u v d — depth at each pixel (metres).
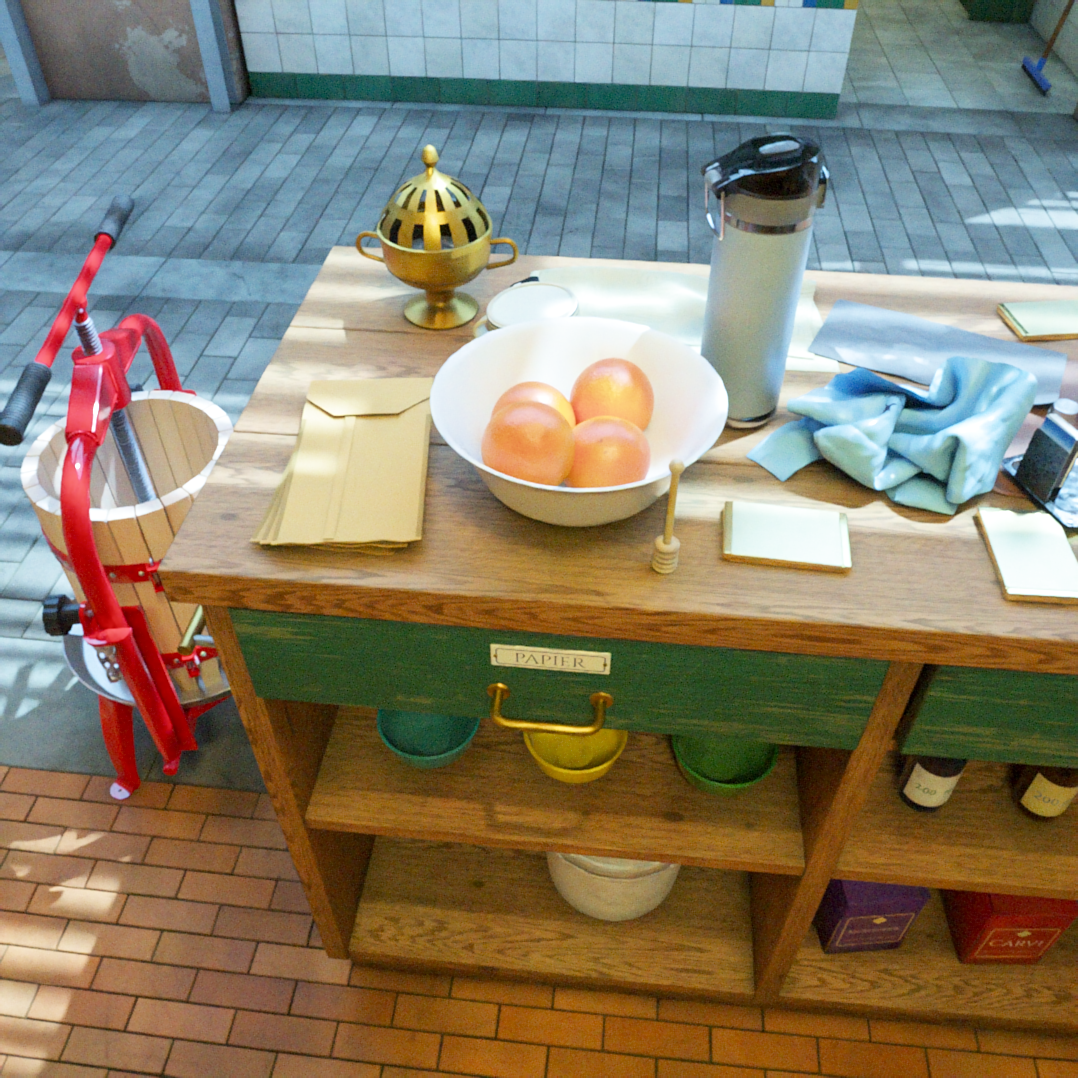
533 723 0.827
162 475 1.573
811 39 3.612
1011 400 0.815
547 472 0.757
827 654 0.774
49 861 1.550
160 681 1.401
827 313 1.075
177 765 1.476
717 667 0.804
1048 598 0.757
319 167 3.474
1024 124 3.786
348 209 3.229
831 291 1.110
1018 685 0.780
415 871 1.421
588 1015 1.382
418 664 0.844
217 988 1.408
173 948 1.450
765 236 0.781
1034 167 3.492
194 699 1.475
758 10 3.562
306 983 1.414
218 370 2.551
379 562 0.796
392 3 3.679
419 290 1.111
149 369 2.553
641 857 1.074
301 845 1.129
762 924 1.279
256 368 2.557
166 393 1.480
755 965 1.306
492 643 0.813
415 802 1.108
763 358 0.860
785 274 0.806
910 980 1.305
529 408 0.755
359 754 1.155
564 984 1.399
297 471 0.854
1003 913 1.213
